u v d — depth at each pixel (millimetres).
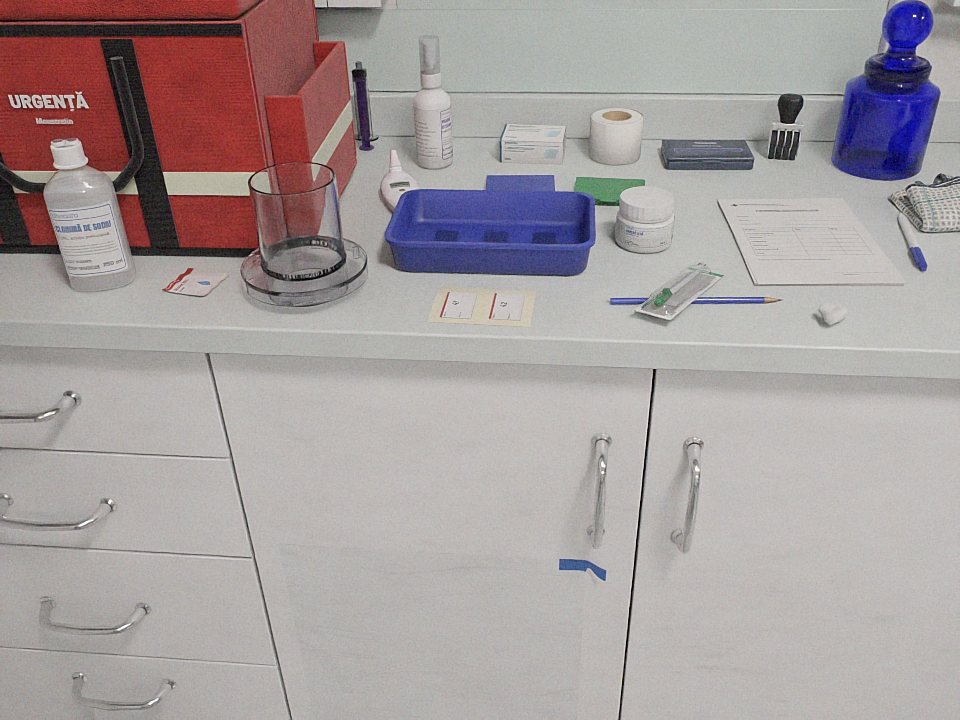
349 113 1124
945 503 930
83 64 886
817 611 1035
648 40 1211
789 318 861
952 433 882
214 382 944
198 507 1039
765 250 971
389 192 1089
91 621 1175
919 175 1141
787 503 951
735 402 886
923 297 888
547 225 1036
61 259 1000
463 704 1196
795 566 1000
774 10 1175
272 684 1212
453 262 938
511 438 939
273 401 942
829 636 1056
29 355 940
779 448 912
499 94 1263
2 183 961
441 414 930
